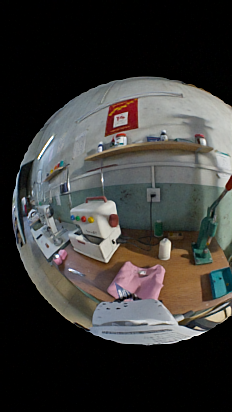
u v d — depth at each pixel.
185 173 0.609
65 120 0.474
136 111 0.471
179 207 0.698
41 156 0.802
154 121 0.500
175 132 0.511
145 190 0.704
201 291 0.237
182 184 0.640
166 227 0.769
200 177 0.594
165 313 0.056
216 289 0.211
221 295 0.155
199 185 0.615
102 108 0.449
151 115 0.478
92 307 0.496
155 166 0.634
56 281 0.597
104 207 0.435
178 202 0.687
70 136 0.614
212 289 0.217
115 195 0.761
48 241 0.495
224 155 0.475
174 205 0.700
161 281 0.321
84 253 0.444
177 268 0.393
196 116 0.396
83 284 0.270
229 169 0.503
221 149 0.464
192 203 0.668
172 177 0.638
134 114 0.487
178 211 0.709
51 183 0.905
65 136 0.614
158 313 0.058
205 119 0.383
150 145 0.496
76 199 0.864
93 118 0.517
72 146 0.663
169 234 0.635
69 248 0.494
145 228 0.807
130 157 0.640
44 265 0.722
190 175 0.606
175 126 0.489
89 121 0.533
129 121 0.522
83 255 0.461
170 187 0.664
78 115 0.472
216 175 0.555
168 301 0.231
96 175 0.733
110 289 0.249
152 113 0.467
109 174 0.711
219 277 0.265
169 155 0.588
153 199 0.678
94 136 0.605
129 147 0.509
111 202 0.503
